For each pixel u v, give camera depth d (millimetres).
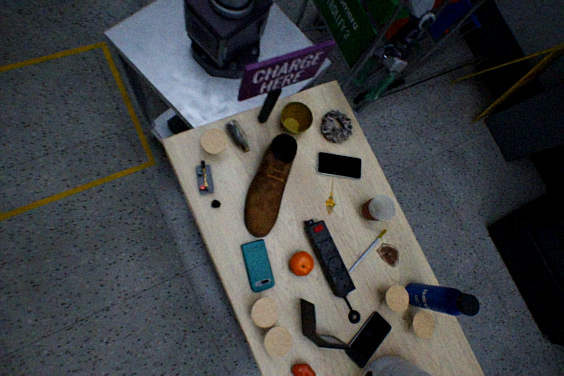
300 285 908
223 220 900
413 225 2089
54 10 1889
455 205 2187
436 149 2248
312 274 921
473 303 768
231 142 952
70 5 1916
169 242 1758
